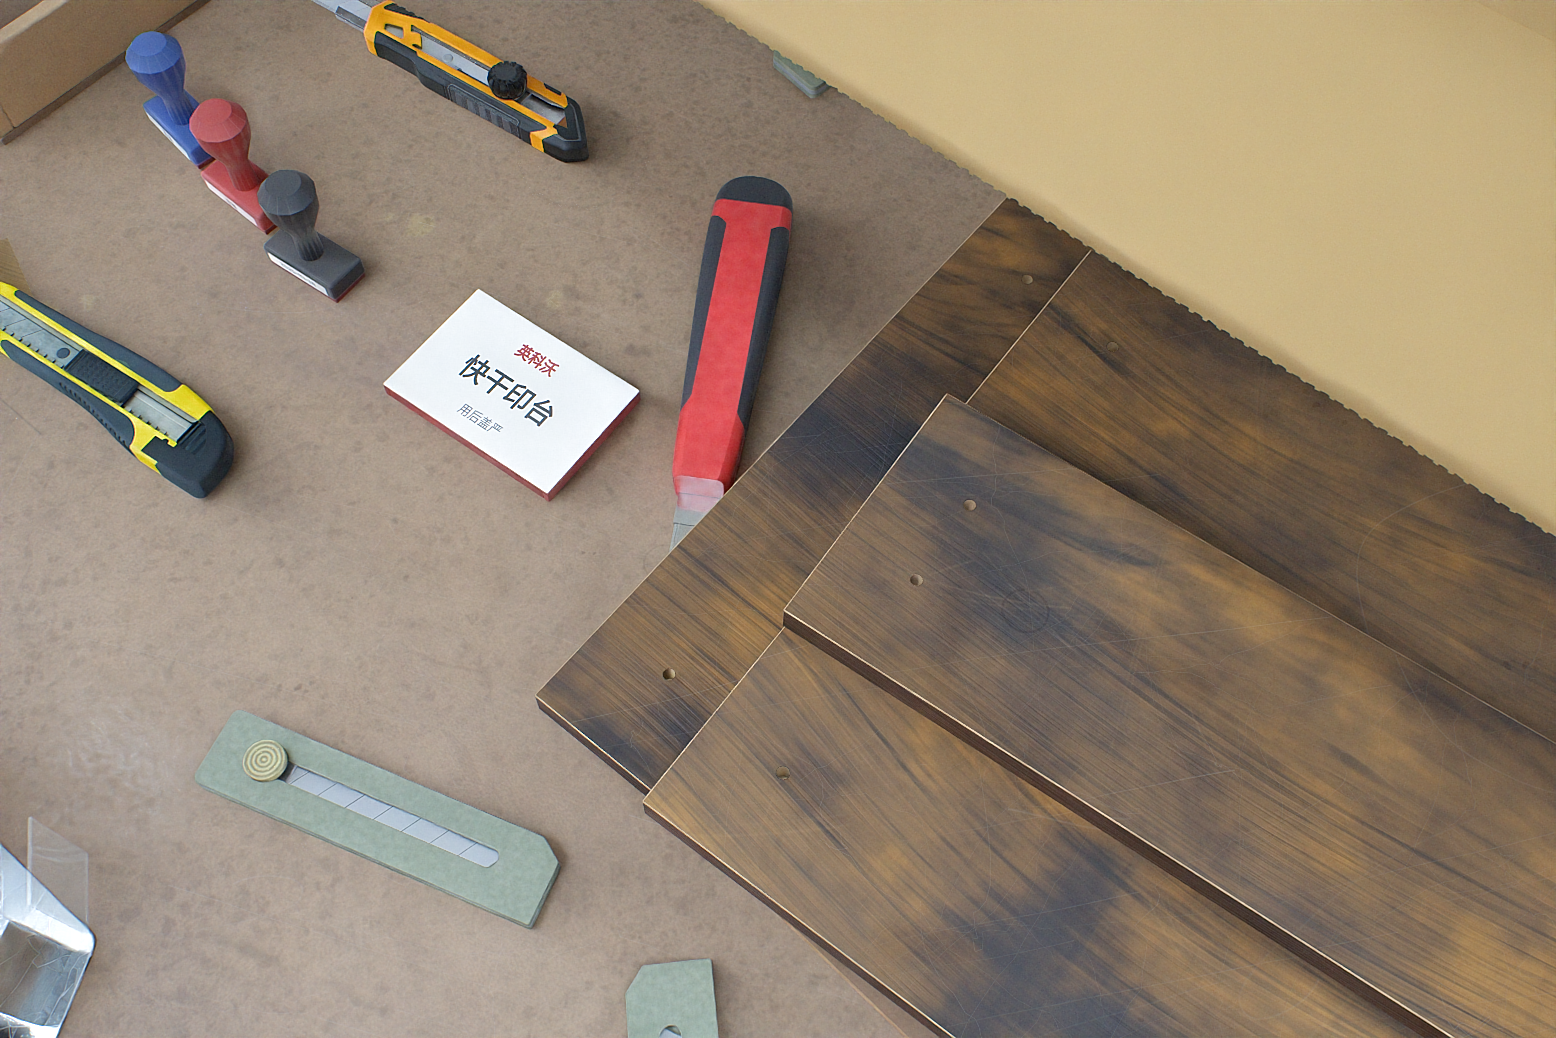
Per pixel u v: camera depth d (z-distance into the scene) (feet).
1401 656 1.811
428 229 2.339
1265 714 1.772
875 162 2.424
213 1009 1.784
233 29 2.528
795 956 1.829
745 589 1.941
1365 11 0.718
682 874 1.873
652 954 1.826
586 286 2.294
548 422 2.123
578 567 2.070
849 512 1.998
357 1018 1.783
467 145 2.421
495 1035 1.778
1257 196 0.845
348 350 2.229
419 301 2.274
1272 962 1.684
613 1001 1.799
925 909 1.703
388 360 2.223
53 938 1.811
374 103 2.458
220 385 2.195
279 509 2.101
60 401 2.176
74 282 2.276
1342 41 0.738
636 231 2.346
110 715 1.954
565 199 2.373
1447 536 1.946
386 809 1.890
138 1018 1.778
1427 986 1.628
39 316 2.178
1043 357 2.063
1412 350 0.849
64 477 2.118
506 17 2.556
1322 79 0.761
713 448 2.074
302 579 2.052
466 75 2.429
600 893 1.859
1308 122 0.786
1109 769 1.735
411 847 1.851
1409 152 0.757
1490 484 0.883
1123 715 1.767
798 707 1.814
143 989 1.793
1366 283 0.837
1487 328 0.803
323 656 1.999
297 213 2.122
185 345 2.227
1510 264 0.764
